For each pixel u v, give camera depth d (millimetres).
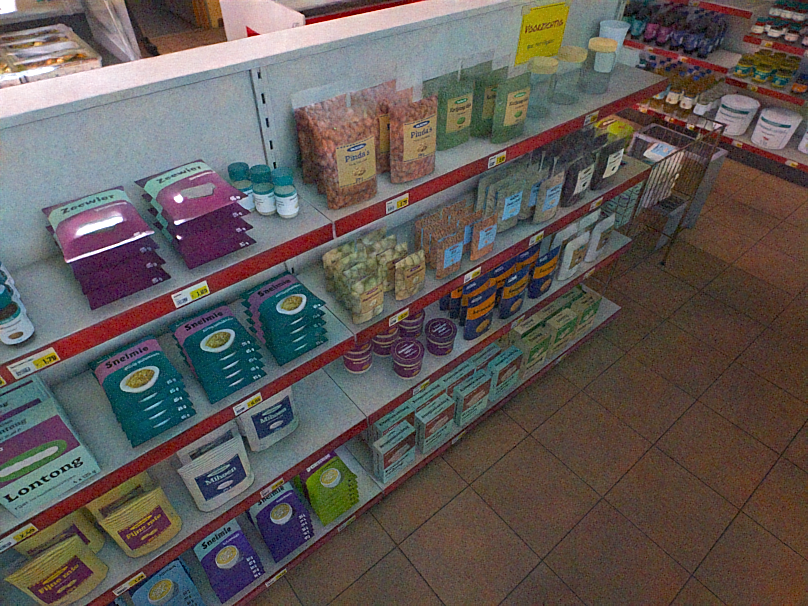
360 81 1189
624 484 1773
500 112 1251
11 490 852
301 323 1108
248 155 1106
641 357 2194
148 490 1140
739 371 2144
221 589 1319
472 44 1351
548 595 1517
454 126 1238
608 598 1513
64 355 822
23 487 864
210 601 1360
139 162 969
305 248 1032
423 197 1183
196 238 905
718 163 2605
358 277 1165
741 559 1597
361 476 1622
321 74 1115
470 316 1546
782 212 3021
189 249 897
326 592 1516
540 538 1637
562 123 1401
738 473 1808
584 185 1597
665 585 1540
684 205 2649
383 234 1332
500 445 1878
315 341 1178
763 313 2398
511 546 1618
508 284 1588
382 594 1514
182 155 1014
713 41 3326
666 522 1679
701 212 3012
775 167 3299
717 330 2314
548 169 1515
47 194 898
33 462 851
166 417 996
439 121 1225
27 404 850
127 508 1045
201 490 1136
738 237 2835
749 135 3419
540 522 1674
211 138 1033
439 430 1662
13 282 881
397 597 1508
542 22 1477
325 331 1167
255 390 1097
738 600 1513
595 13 1614
